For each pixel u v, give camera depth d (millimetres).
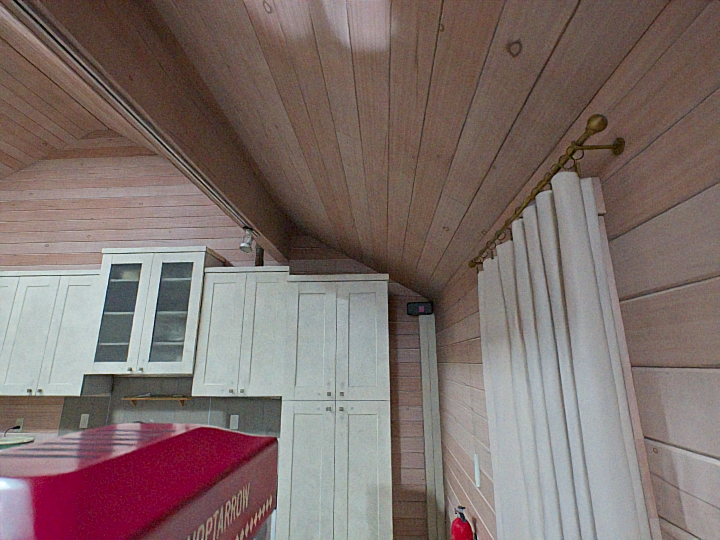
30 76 3220
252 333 2944
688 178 518
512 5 665
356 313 2666
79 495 209
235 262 3478
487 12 700
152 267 3111
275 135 1764
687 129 518
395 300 3289
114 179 3796
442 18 760
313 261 3431
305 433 2481
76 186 3804
